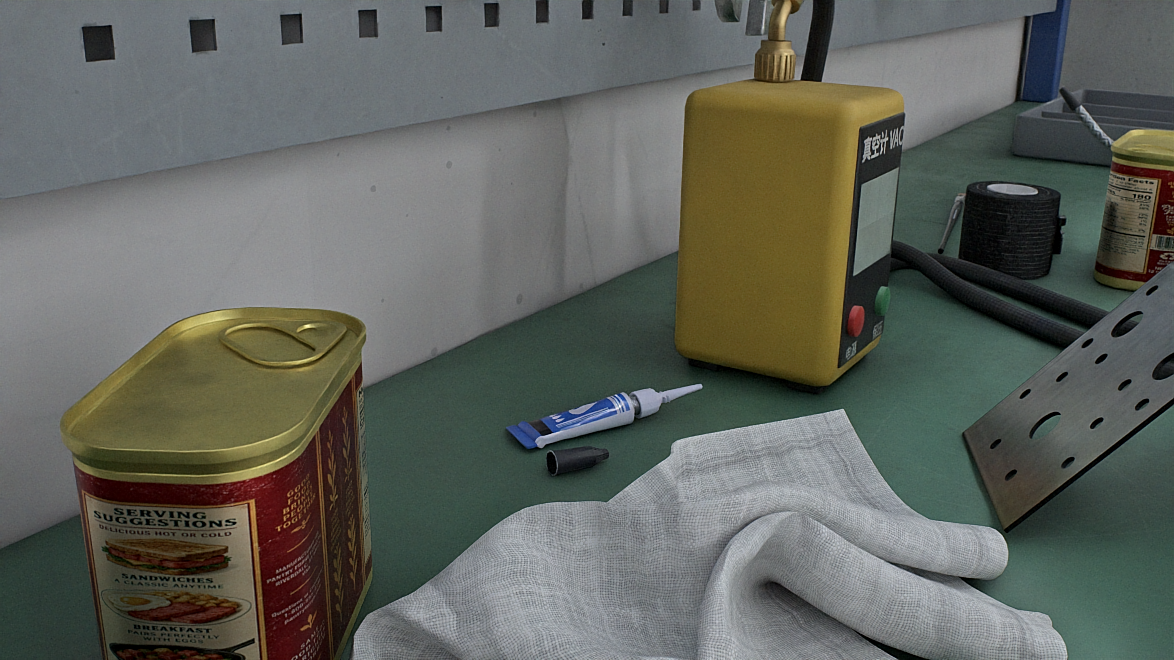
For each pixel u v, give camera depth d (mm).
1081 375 421
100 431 262
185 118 359
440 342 555
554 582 298
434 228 535
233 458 249
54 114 321
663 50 612
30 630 323
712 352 521
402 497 406
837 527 320
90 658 311
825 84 520
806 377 499
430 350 550
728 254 504
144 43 341
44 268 368
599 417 458
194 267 420
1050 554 375
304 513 271
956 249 757
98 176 336
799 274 488
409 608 288
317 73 403
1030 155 1099
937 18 1030
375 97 431
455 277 556
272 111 389
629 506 303
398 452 442
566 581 303
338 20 407
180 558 257
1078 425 394
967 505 407
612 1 560
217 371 300
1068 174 1023
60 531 378
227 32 367
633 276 682
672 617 303
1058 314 625
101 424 266
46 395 377
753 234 494
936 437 464
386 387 506
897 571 308
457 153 539
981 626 303
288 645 273
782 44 519
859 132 465
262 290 451
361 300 501
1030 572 364
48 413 379
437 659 304
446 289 552
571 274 647
